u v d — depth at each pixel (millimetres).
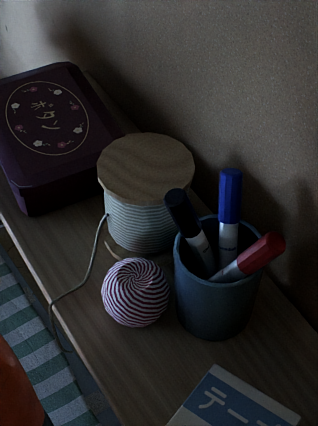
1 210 620
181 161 535
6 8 1013
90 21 709
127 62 664
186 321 515
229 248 492
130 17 612
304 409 480
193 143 604
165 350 517
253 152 512
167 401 487
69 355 921
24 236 598
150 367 507
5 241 1070
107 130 623
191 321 509
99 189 625
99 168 530
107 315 540
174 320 536
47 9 827
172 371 504
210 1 475
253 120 493
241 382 473
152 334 527
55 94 662
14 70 1131
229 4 454
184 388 494
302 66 410
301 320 535
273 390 492
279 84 442
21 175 583
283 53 423
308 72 407
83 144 610
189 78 557
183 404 462
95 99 657
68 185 601
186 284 473
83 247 589
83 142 612
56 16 806
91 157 598
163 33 565
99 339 524
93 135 618
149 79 633
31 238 596
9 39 1075
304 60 406
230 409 459
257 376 500
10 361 476
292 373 502
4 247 1061
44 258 580
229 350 517
